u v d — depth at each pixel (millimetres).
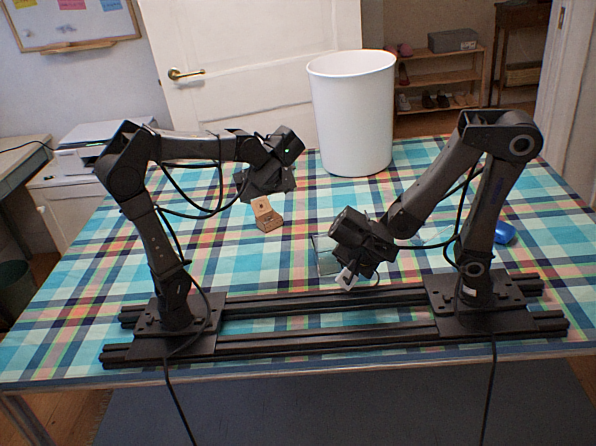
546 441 1293
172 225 1486
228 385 1579
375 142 1529
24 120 2391
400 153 1717
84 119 2380
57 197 2184
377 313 1059
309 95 2146
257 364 980
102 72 2245
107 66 2228
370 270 1032
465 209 1364
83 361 1044
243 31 1943
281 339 974
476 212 860
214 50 1955
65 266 1366
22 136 2405
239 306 1074
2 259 2640
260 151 949
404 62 3776
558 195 1366
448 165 801
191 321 1025
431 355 958
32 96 2320
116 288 1250
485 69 3510
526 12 3301
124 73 2245
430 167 855
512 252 1179
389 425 1388
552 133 2346
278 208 1495
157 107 2335
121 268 1324
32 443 1171
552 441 1291
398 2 3533
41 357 1070
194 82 1998
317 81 1454
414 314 1043
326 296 1067
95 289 1258
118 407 1558
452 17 3582
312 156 1785
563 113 2282
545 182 1433
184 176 1773
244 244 1350
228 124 2136
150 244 890
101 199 2193
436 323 953
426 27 3626
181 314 998
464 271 896
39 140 2322
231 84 2038
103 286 1264
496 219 848
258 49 1994
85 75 2255
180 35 1898
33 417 1151
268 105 2125
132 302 1194
